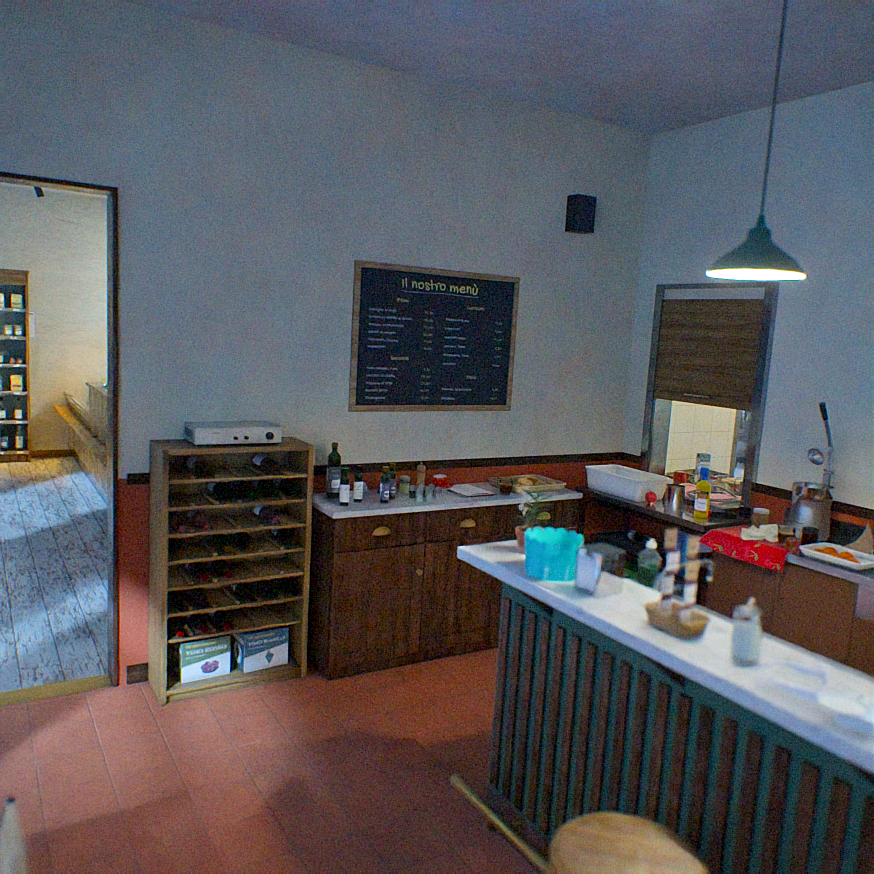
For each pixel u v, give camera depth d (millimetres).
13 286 9154
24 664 4036
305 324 4090
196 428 3622
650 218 5159
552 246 4850
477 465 4785
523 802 2771
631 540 5016
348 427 4308
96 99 3435
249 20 3566
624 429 5406
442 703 3879
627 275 5208
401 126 4205
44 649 4226
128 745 3340
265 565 4053
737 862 1977
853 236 3985
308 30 3646
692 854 1673
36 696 3706
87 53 3391
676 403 5637
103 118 3460
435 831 2887
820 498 3847
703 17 3244
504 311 4720
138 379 3700
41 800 2934
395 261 4306
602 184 4982
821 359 4150
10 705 3615
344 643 4006
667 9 3186
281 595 3946
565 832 1723
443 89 4302
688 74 3940
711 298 4752
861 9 3081
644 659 2255
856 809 1720
